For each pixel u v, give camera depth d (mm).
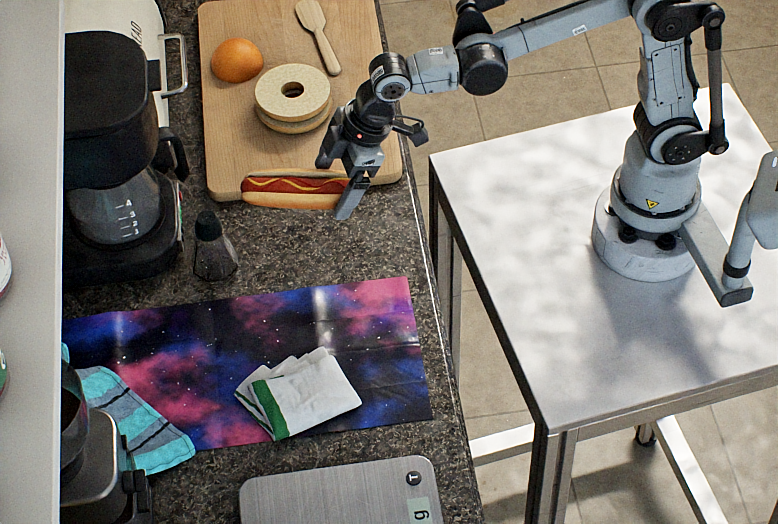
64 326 1701
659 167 1640
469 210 1824
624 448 2638
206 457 1582
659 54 1510
